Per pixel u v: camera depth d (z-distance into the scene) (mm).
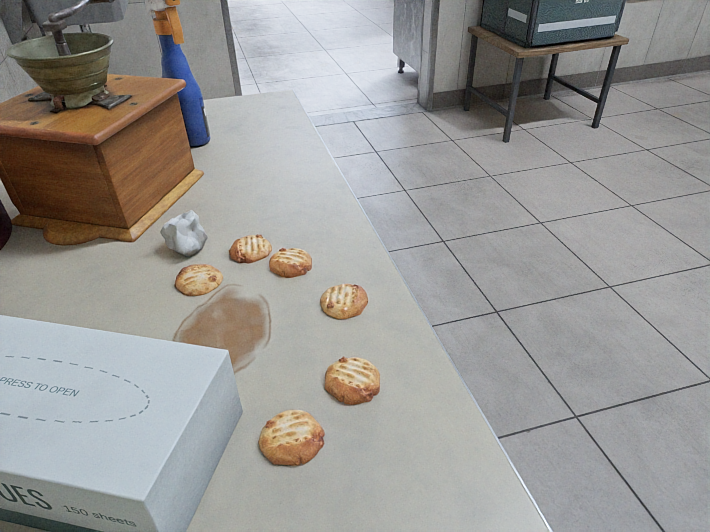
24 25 1853
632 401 1329
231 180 740
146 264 586
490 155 2463
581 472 1179
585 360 1441
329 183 726
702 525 1084
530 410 1314
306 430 395
